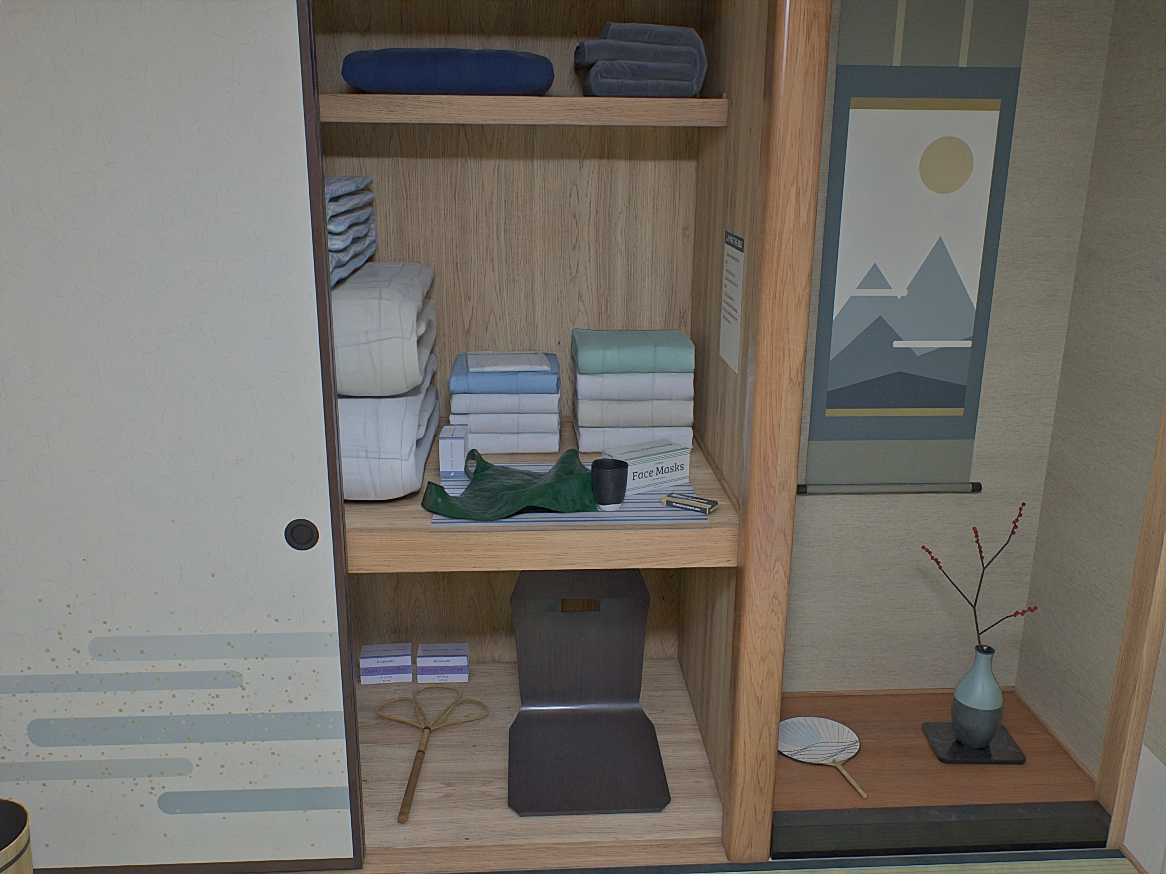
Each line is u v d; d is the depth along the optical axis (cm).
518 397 259.5
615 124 233.4
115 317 188.2
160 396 193.0
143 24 174.4
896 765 252.1
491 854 231.7
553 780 255.8
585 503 225.9
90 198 182.0
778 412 199.9
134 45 175.2
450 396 290.2
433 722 280.9
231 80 177.8
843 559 272.2
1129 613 226.1
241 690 211.7
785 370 197.5
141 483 197.6
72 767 214.3
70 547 200.4
